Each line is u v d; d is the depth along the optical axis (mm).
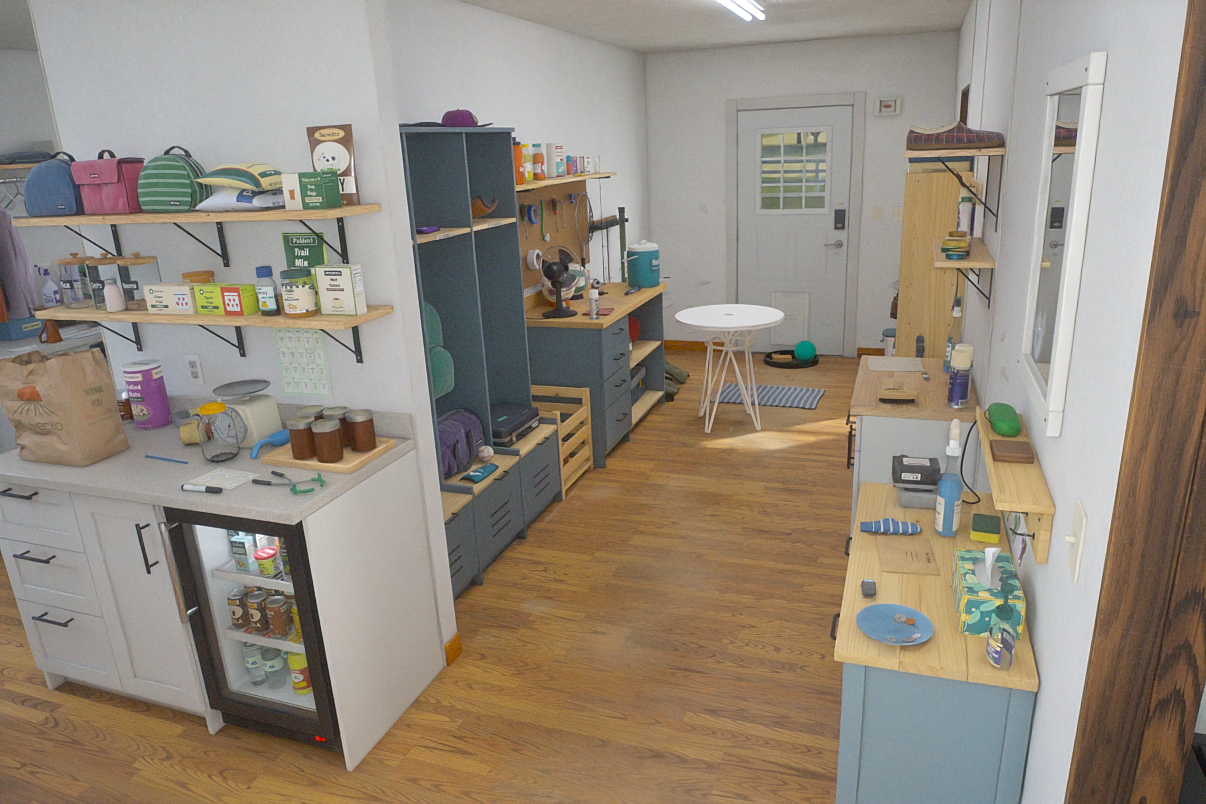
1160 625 1064
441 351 3554
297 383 2847
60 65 2787
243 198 2419
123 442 2737
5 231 4327
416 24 3690
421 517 2807
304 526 2264
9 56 4691
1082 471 1267
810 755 2497
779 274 6950
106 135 2810
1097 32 1342
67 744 2677
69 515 2581
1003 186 2540
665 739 2596
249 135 2609
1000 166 2717
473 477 3555
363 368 2733
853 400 3005
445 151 3501
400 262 2588
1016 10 2501
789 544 3808
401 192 2568
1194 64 874
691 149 6886
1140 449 1009
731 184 6844
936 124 6205
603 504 4326
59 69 2794
